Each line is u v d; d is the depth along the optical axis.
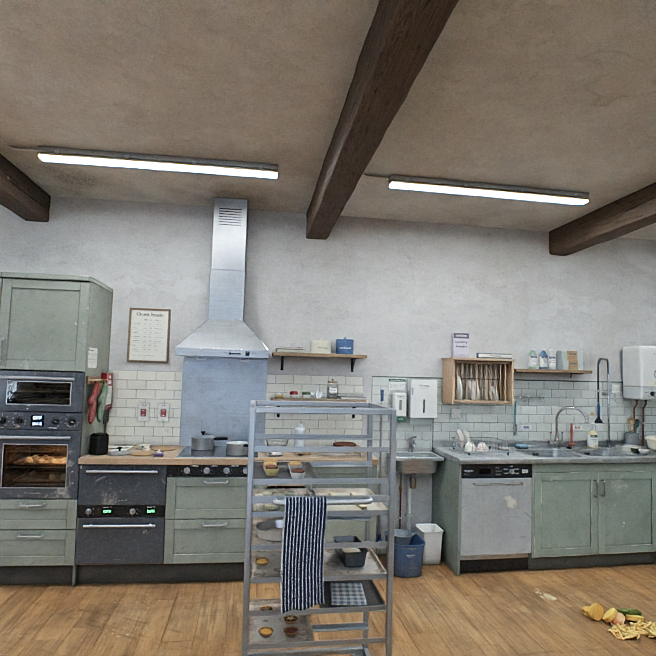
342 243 4.527
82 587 3.457
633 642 2.899
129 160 3.277
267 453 3.918
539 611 3.288
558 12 1.895
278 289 4.410
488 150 3.121
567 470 4.060
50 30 2.071
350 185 3.178
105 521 3.507
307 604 1.989
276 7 1.921
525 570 3.991
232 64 2.298
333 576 2.118
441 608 3.313
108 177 3.735
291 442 4.321
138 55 2.240
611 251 4.938
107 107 2.706
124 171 3.613
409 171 3.492
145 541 3.537
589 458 4.065
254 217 4.423
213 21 2.007
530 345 4.734
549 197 3.722
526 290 4.767
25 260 4.109
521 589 3.631
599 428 4.773
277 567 2.234
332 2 1.887
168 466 3.602
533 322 4.755
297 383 4.364
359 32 2.055
